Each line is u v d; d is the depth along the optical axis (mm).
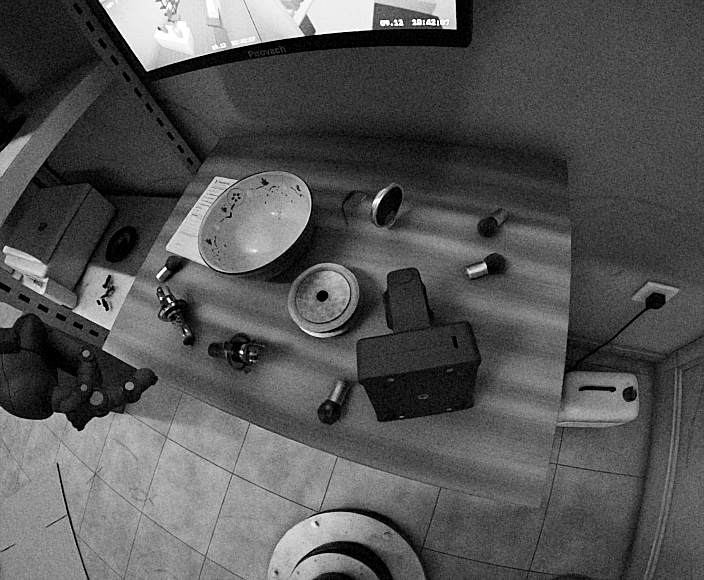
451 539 820
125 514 1022
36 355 219
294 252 357
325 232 432
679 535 512
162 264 477
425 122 457
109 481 1094
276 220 436
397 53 368
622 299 667
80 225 789
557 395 292
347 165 477
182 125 603
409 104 436
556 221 369
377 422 321
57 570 930
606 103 318
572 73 306
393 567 781
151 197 893
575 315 812
